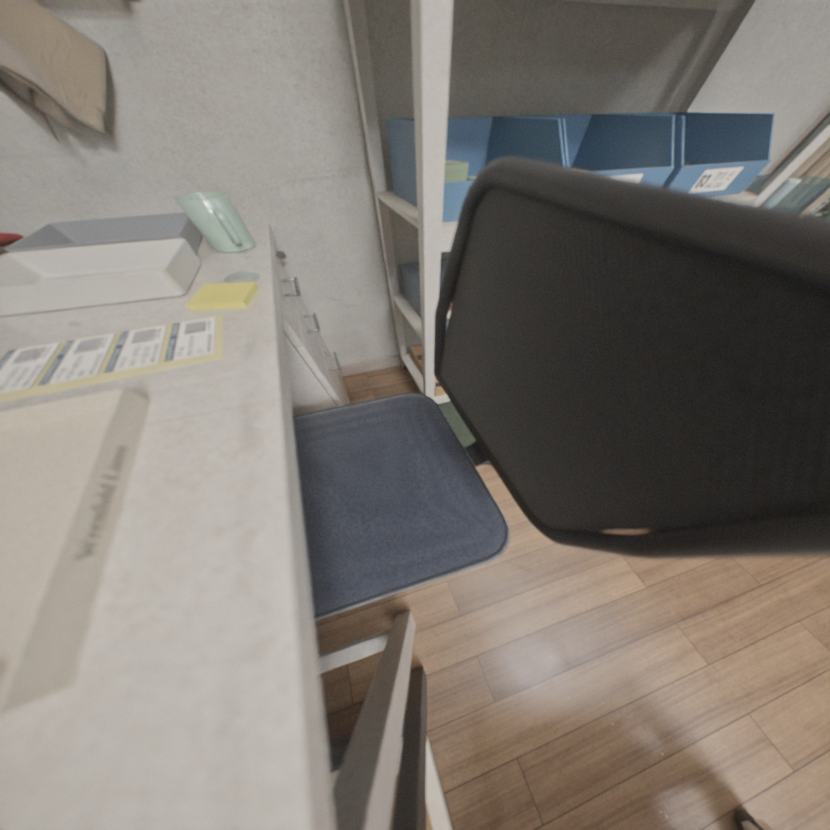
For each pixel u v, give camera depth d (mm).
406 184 523
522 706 557
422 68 280
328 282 811
